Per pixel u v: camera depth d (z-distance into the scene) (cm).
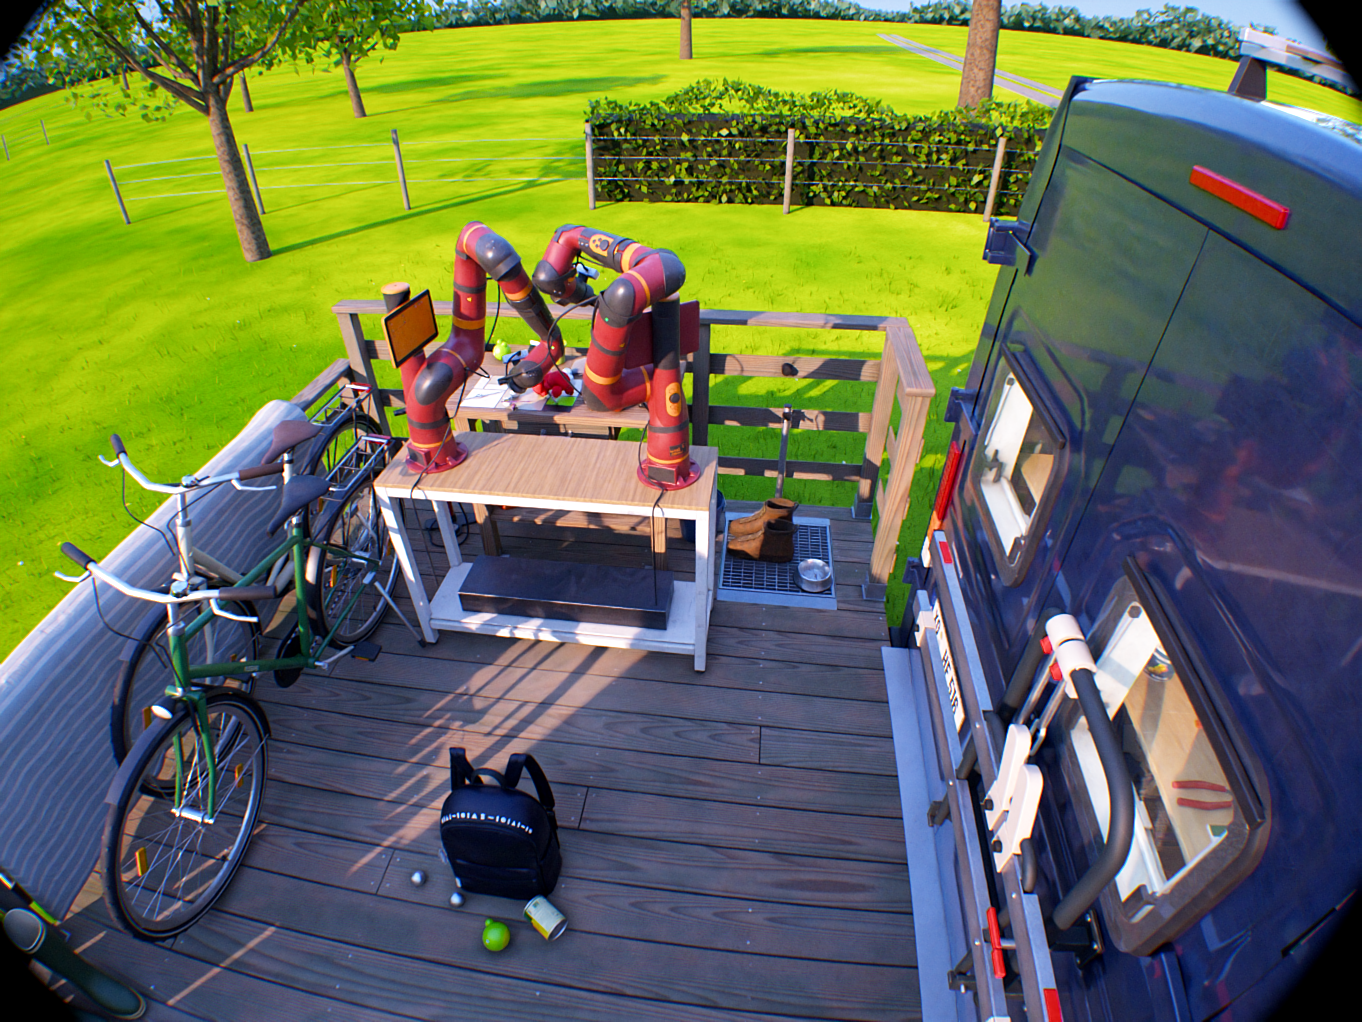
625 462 232.0
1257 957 68.2
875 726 239.3
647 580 264.5
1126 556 108.9
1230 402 88.8
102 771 188.6
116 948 172.8
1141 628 114.2
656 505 213.4
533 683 256.5
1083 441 132.5
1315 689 68.4
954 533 216.5
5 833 150.7
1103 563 121.2
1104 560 120.9
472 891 192.2
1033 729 125.5
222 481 188.1
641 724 241.6
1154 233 111.0
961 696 195.0
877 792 219.0
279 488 270.3
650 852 204.5
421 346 213.2
